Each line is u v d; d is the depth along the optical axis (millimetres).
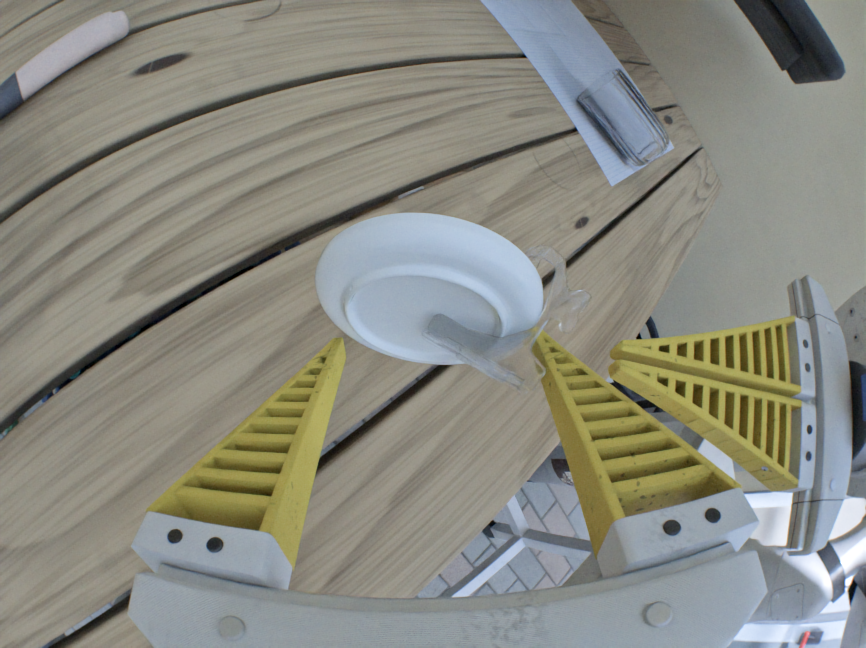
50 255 131
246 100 204
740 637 1084
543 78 377
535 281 127
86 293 141
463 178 278
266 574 72
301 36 232
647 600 57
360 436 205
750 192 672
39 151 127
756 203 673
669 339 142
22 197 122
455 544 216
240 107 201
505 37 364
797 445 121
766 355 141
